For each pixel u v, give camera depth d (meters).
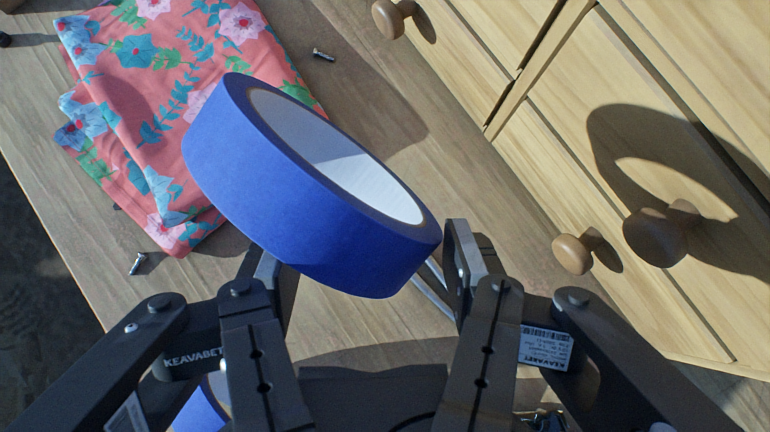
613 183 0.255
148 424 0.098
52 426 0.078
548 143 0.291
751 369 0.251
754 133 0.159
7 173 1.227
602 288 0.361
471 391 0.081
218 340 0.112
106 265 0.359
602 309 0.110
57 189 0.369
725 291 0.226
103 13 0.386
